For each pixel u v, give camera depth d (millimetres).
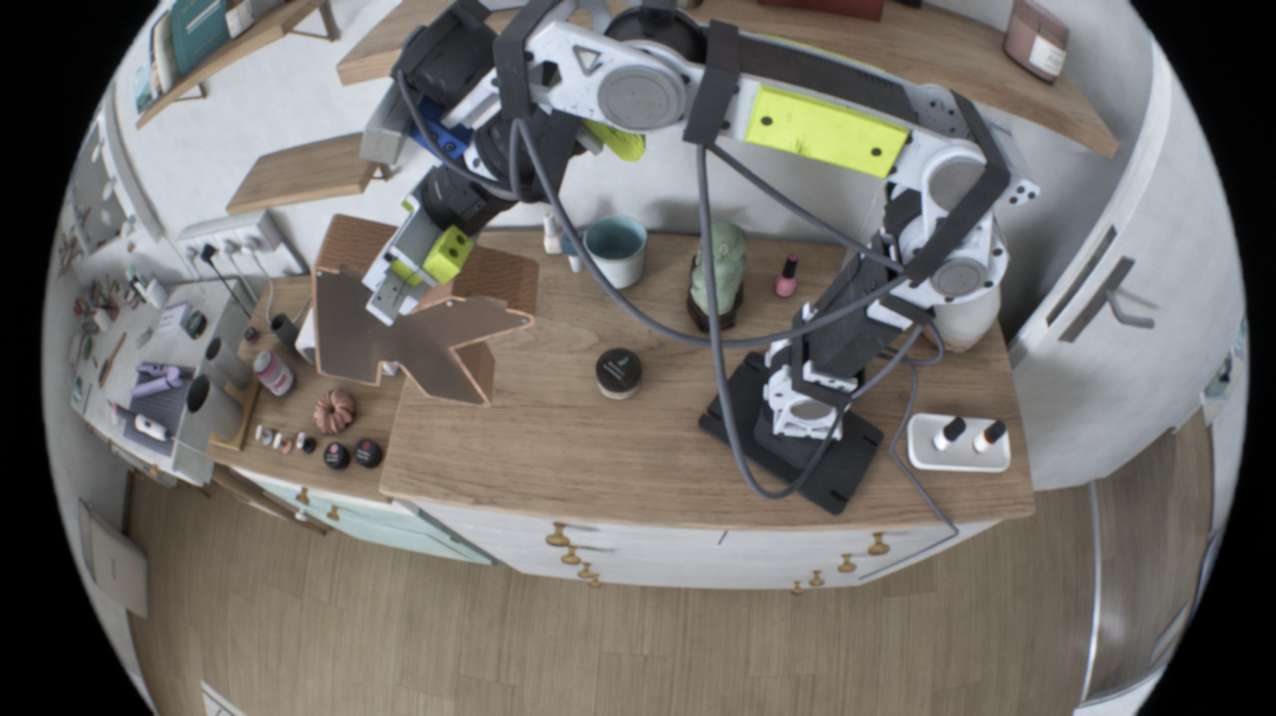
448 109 281
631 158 321
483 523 775
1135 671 870
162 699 834
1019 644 1161
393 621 1299
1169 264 450
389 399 807
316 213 827
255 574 1329
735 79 237
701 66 239
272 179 639
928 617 1262
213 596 1258
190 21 307
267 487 918
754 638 1281
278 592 1308
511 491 631
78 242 743
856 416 656
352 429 781
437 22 233
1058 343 683
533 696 1208
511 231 871
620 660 1263
